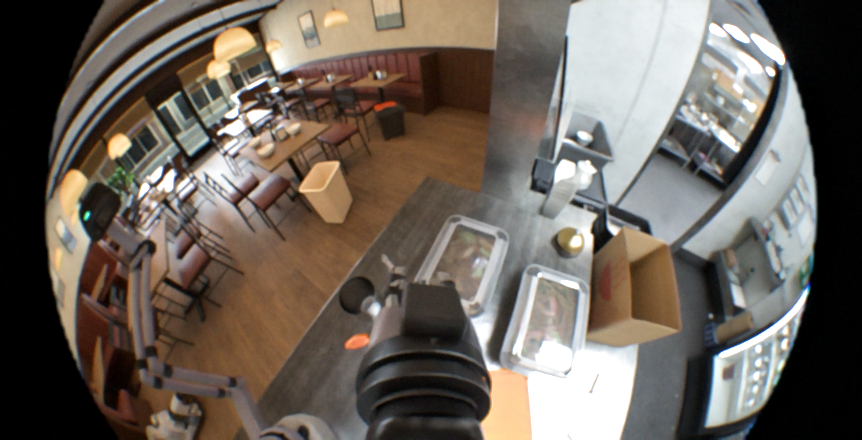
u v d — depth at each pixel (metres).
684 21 0.374
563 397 0.264
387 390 0.064
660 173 2.147
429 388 0.065
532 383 0.295
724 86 1.090
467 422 0.053
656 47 0.608
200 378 0.152
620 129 1.098
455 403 0.061
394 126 2.827
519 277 0.444
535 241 0.501
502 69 0.345
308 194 1.649
